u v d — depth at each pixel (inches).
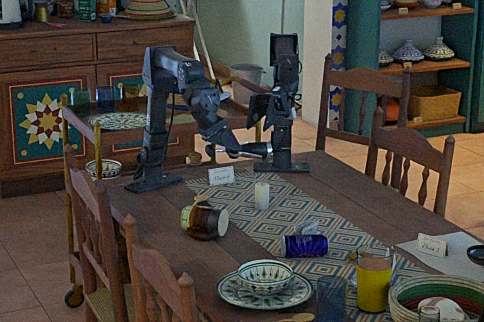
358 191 128.28
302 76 267.87
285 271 100.27
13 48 200.56
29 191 212.57
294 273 102.68
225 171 130.72
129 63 211.16
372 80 165.13
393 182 164.77
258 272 101.20
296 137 252.54
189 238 113.60
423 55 249.43
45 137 208.56
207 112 113.47
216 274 104.54
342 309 94.04
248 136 253.11
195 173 134.74
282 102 119.00
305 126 261.53
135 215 120.24
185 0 334.77
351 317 95.33
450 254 109.49
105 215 109.00
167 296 92.00
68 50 205.21
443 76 261.13
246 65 286.89
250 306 95.84
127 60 211.19
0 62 200.29
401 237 114.05
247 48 296.31
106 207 108.78
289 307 97.44
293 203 123.96
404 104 161.77
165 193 127.46
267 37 283.61
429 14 241.47
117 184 130.58
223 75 313.71
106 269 115.03
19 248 186.06
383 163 233.15
